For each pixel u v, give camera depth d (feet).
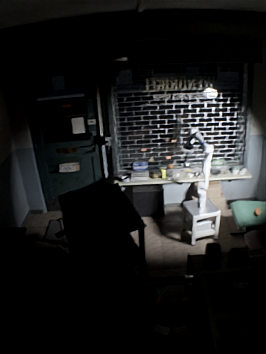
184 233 12.261
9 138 12.313
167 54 10.301
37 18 9.013
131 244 8.465
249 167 13.246
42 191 13.986
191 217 11.833
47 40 10.833
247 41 9.993
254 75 11.394
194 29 10.655
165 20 10.523
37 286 5.906
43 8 6.784
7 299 5.556
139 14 10.430
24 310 5.304
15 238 10.157
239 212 10.547
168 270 10.387
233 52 10.202
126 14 10.431
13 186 12.529
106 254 8.133
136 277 9.310
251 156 13.003
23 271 10.209
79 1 6.429
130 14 10.431
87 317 5.101
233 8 9.321
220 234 11.987
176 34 10.760
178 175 12.782
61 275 10.443
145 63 10.456
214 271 6.003
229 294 5.217
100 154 13.152
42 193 14.050
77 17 10.460
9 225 11.800
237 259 6.249
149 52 10.276
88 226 7.233
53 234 12.726
